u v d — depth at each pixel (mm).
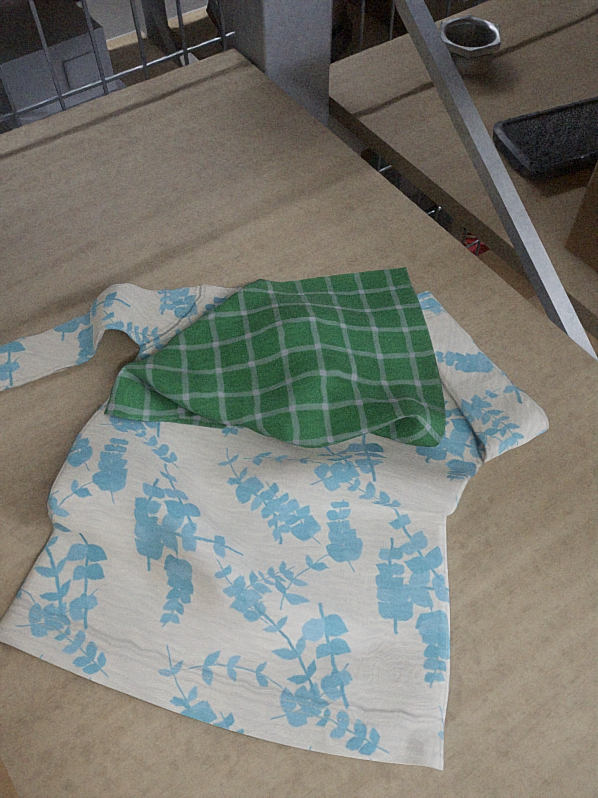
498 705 389
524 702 390
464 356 512
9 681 398
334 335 506
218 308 525
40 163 648
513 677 397
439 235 592
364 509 447
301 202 616
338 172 638
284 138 665
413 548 434
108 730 383
